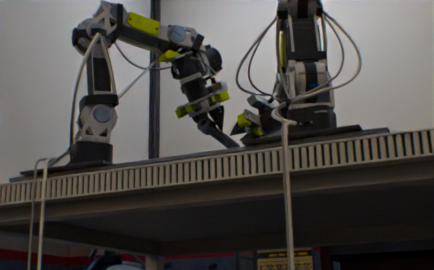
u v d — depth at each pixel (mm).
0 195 1198
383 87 1882
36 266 9954
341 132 984
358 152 923
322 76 1098
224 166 1010
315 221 1624
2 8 1532
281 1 1214
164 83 2223
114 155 1930
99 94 1291
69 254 10788
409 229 1690
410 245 2040
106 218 1498
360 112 1892
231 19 2175
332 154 940
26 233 1425
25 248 9757
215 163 1022
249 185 1026
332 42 1991
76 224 1584
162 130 2174
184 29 1434
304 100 1116
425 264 2088
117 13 1360
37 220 1221
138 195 1111
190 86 1433
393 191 1237
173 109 2178
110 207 1129
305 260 15537
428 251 2458
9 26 1547
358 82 1919
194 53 1447
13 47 1551
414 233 1682
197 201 1059
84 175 1124
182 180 1038
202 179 1025
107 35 1339
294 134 1001
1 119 1476
